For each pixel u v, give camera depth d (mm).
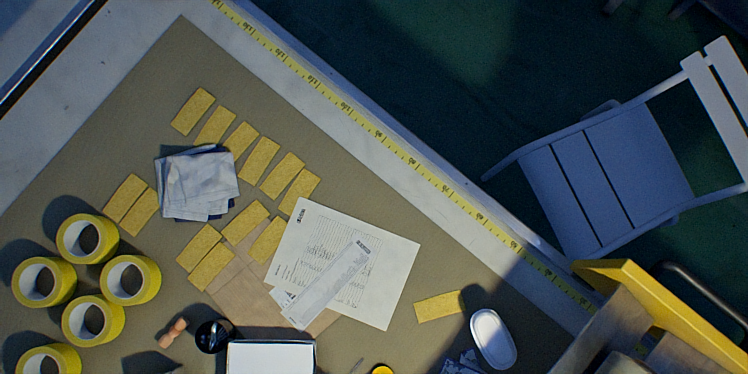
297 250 1325
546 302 1322
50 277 1326
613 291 1045
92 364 1309
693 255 2177
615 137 1788
